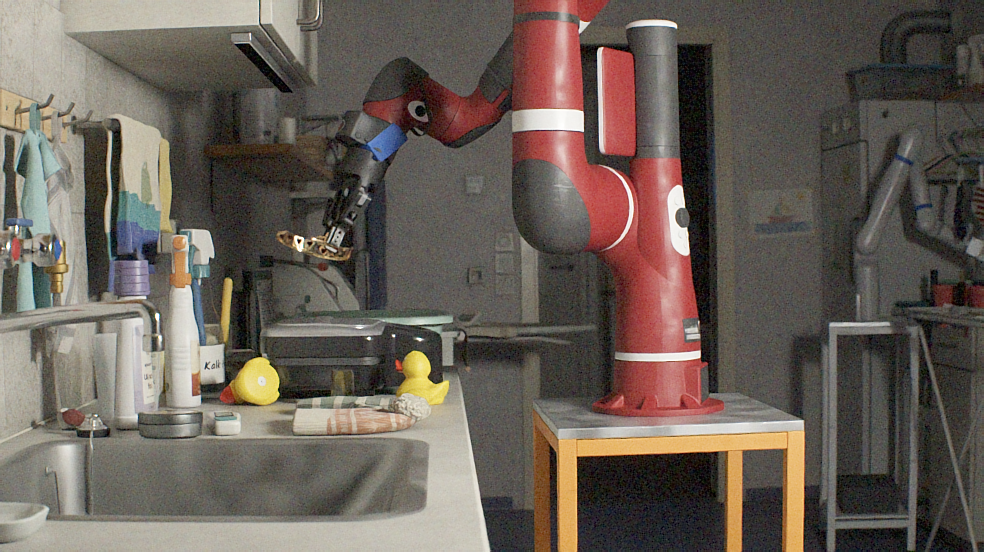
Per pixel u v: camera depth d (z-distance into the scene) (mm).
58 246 1520
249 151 3355
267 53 2299
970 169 5417
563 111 2025
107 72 2311
